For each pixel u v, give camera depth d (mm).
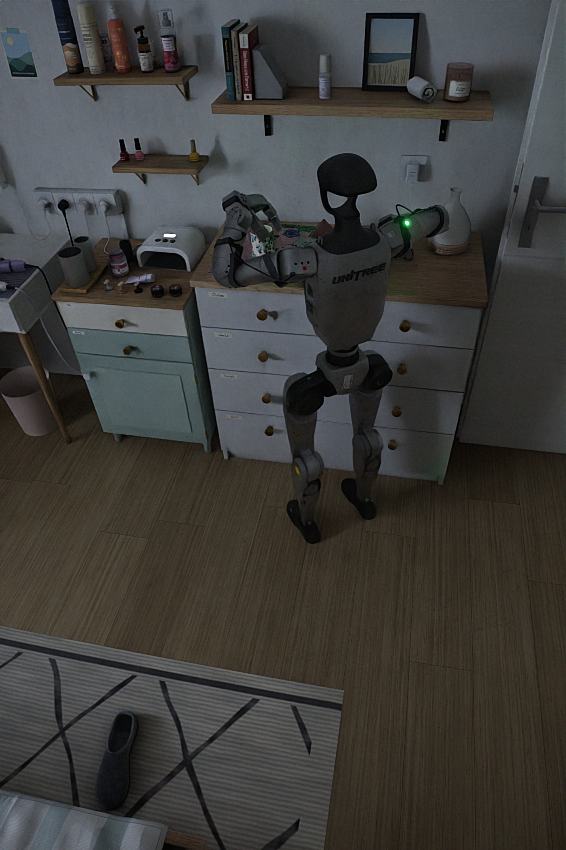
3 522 2230
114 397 2269
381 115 1610
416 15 1580
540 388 2163
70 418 2642
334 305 1438
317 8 1626
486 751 1591
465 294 1694
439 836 1451
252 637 1863
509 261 1846
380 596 1950
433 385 1925
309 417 1765
